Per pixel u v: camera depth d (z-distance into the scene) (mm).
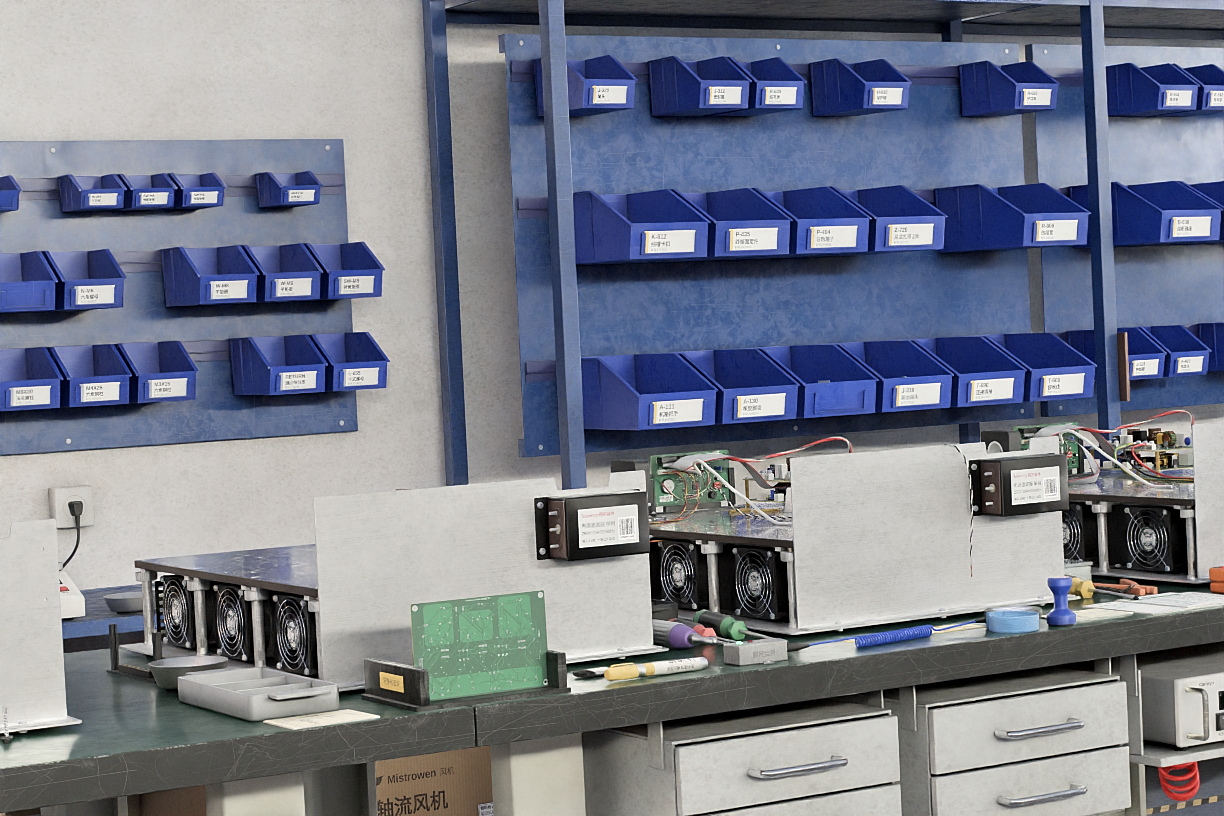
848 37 6599
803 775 3121
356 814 3703
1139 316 6629
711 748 3054
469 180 6043
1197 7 6370
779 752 3103
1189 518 3737
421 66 5978
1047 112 6471
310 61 5836
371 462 5916
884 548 3429
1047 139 6471
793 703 3296
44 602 2843
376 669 2953
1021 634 3279
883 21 6576
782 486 3976
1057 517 3581
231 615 3292
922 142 6270
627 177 5844
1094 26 6196
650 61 5846
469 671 2921
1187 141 6712
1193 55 6723
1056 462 3518
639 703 2985
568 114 5454
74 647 5557
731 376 5890
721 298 5974
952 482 3487
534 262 5722
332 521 3020
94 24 5575
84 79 5564
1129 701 3463
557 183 5441
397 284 5949
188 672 3082
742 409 5603
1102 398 6236
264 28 5778
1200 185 6668
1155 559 3813
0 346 5449
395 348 5947
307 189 5660
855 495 3405
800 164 6086
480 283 6059
